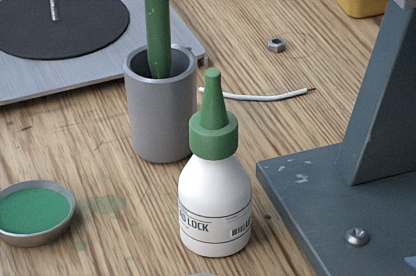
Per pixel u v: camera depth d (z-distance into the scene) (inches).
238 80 27.39
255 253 22.15
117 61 27.43
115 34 28.36
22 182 23.46
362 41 28.79
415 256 21.14
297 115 26.10
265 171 23.59
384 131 22.48
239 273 21.68
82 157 24.91
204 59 27.74
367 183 23.18
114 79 27.54
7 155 25.03
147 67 24.49
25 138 25.55
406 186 23.08
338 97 26.68
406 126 22.61
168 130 23.90
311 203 22.68
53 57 27.50
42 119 26.17
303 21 29.71
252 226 22.83
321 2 30.54
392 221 22.17
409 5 17.66
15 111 26.47
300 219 22.27
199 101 26.67
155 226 22.89
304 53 28.37
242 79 27.43
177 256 22.12
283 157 23.98
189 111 23.94
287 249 22.23
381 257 21.30
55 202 23.14
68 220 22.54
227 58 28.25
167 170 24.45
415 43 21.40
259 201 23.50
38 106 26.62
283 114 26.14
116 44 28.10
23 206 23.06
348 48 28.52
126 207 23.42
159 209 23.34
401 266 21.09
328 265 21.14
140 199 23.63
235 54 28.40
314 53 28.36
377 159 22.88
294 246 22.30
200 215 21.35
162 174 24.33
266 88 27.07
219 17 29.99
